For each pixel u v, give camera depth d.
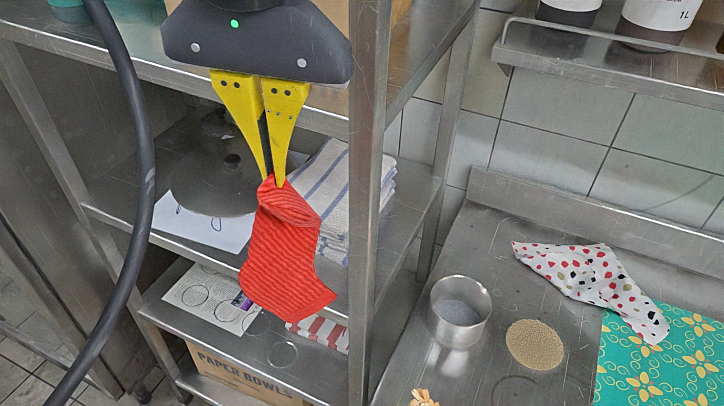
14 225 0.885
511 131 0.919
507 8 0.782
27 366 1.578
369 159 0.494
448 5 0.700
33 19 0.639
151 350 1.386
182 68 0.546
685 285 0.876
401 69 0.553
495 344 0.780
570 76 0.584
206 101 1.142
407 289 1.200
